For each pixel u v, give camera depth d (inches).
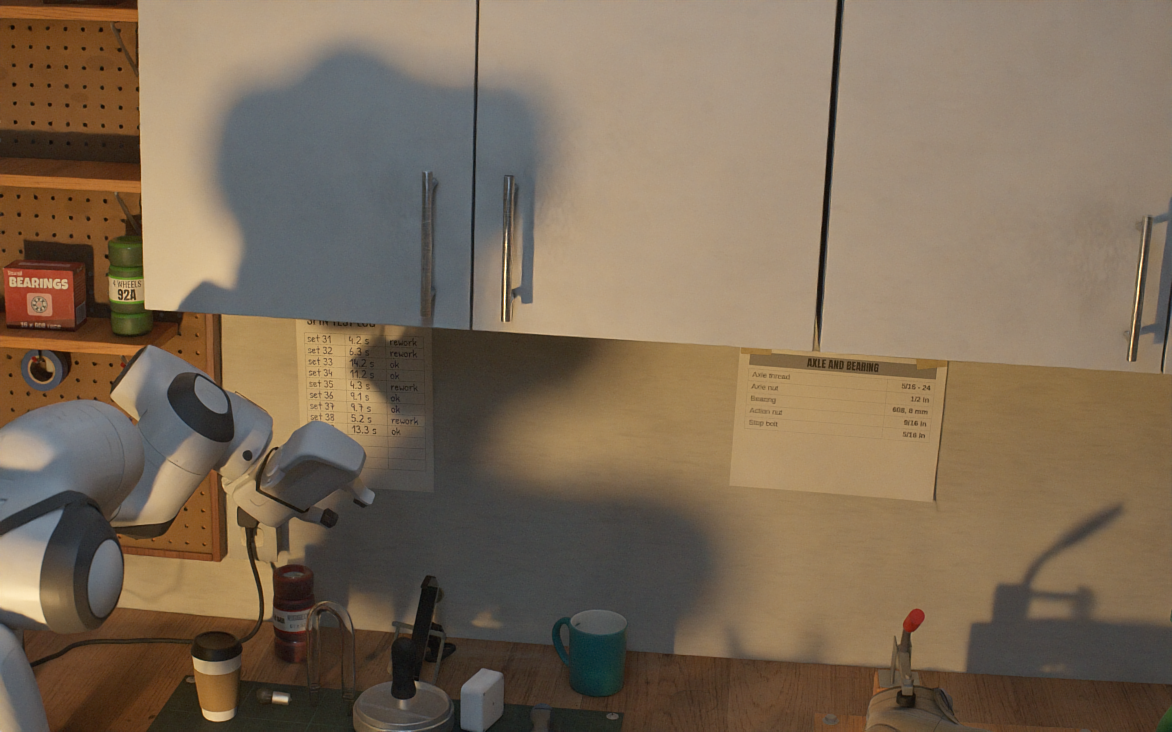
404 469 94.90
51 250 92.12
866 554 94.61
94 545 57.41
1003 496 93.21
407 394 93.80
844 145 76.29
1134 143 75.38
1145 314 77.37
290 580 91.78
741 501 94.27
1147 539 93.33
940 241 77.13
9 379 94.28
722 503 94.37
